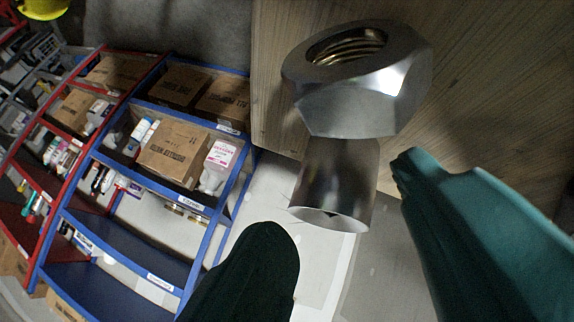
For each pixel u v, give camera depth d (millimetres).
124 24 889
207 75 1099
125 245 730
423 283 532
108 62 1062
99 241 596
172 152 860
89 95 922
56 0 468
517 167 59
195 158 885
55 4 484
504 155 59
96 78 984
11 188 755
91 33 971
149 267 652
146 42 1044
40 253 475
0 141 616
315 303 1052
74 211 669
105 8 752
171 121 926
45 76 861
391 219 928
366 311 760
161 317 769
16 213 600
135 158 1189
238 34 901
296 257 74
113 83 979
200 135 915
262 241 63
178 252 1044
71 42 1081
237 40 942
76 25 880
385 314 630
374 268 885
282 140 122
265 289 53
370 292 814
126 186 827
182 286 643
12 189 758
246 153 869
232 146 935
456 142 69
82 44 1104
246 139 899
